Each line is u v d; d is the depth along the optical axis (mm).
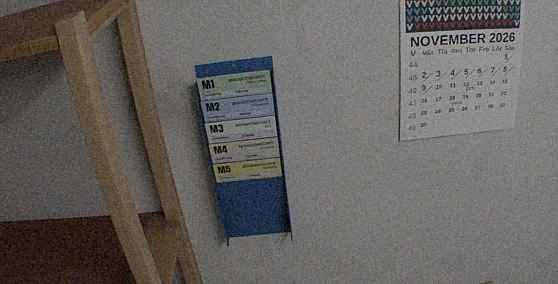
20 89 965
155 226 1090
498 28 973
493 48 996
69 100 991
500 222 1253
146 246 828
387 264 1290
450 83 1031
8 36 664
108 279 883
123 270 941
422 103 1051
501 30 976
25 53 607
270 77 958
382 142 1099
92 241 1016
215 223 1180
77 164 1072
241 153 1041
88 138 681
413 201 1189
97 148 690
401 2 937
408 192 1174
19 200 1112
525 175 1180
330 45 979
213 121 1003
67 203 1125
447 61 1005
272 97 978
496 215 1239
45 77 959
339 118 1062
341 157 1111
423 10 947
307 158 1106
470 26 969
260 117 996
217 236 1200
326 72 1007
